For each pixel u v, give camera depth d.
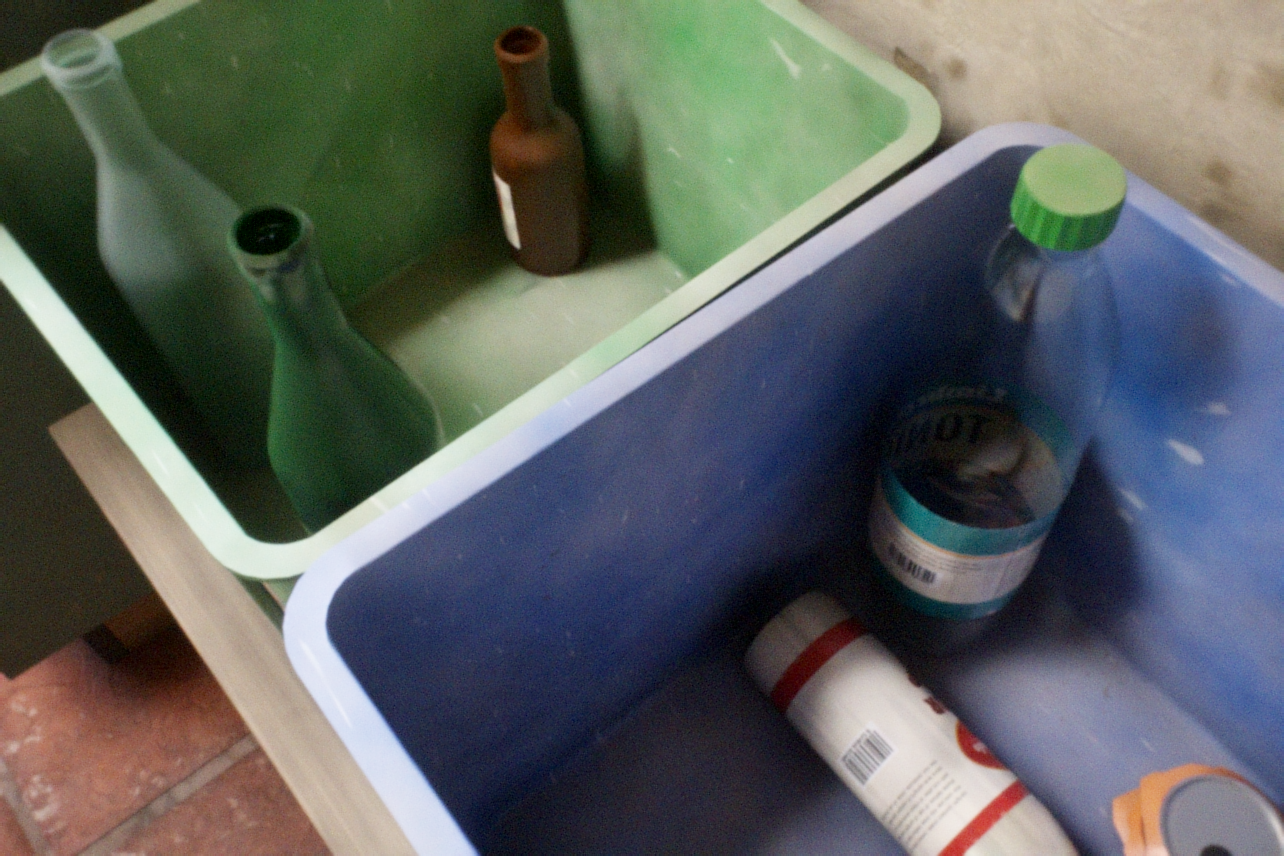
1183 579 0.581
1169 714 0.637
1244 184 0.486
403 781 0.371
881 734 0.579
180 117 0.649
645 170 0.778
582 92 0.788
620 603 0.556
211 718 1.085
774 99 0.635
